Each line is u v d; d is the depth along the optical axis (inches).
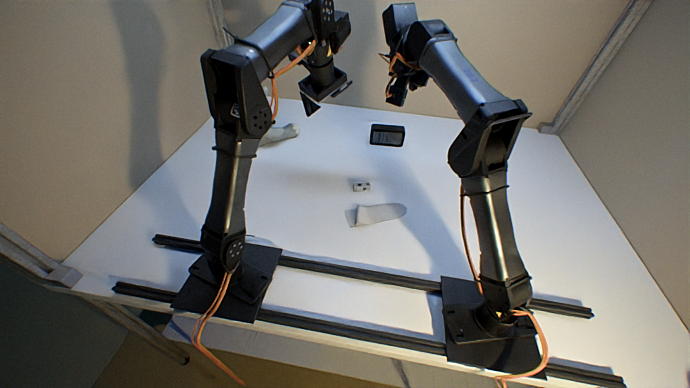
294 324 22.59
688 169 26.24
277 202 32.98
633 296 26.43
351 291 25.58
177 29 36.07
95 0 25.89
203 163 37.39
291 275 26.45
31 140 22.71
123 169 31.37
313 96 25.48
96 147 28.01
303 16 18.84
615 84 36.18
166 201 32.34
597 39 37.33
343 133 43.96
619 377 20.87
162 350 40.22
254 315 22.69
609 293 26.54
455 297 24.50
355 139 42.92
